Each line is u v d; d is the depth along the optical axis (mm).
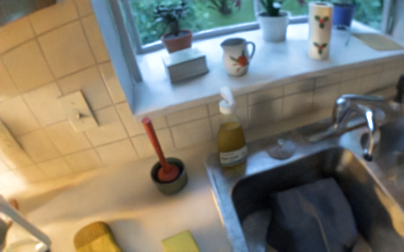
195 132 633
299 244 434
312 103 666
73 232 471
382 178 438
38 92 453
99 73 469
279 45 744
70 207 534
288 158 554
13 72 405
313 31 580
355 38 737
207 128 633
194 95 565
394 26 705
